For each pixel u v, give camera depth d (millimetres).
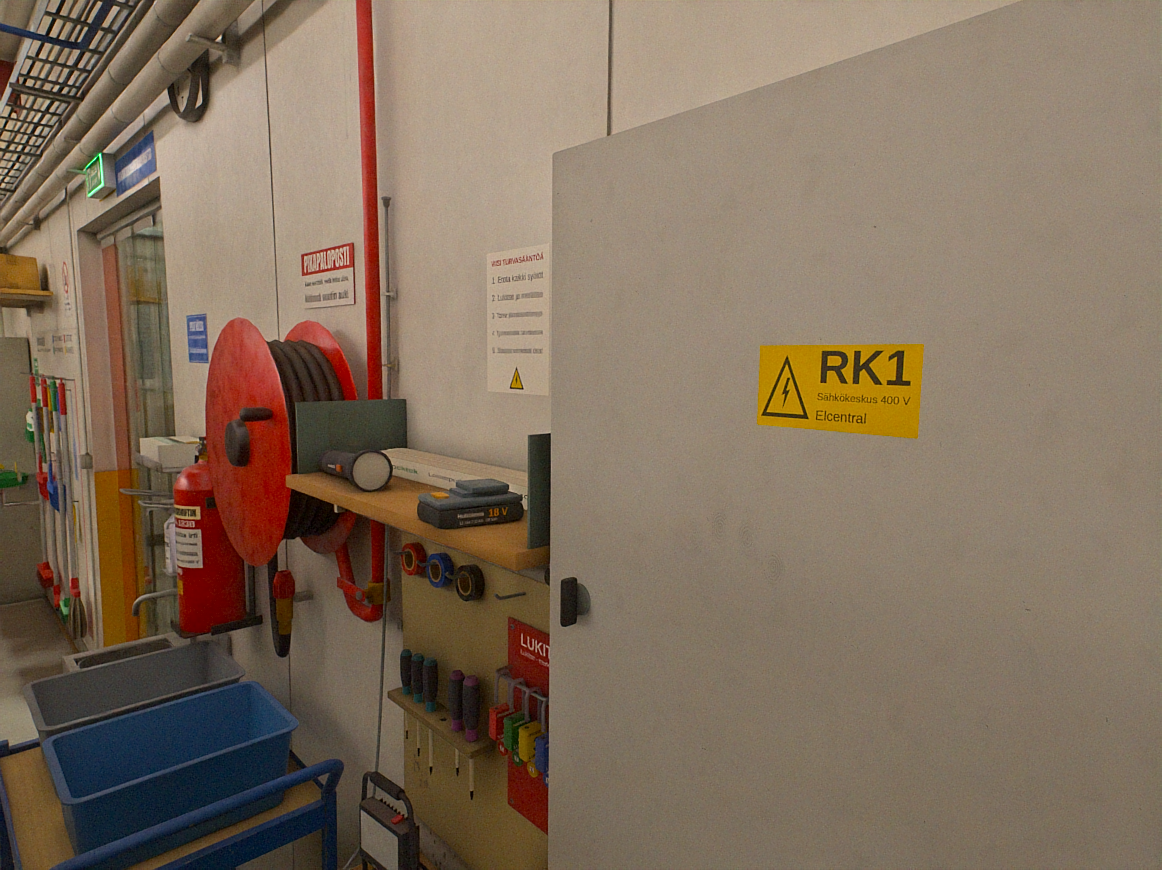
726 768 607
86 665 2319
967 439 450
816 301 517
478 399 1171
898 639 490
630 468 665
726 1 776
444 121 1188
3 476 5203
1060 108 405
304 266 1640
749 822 593
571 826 765
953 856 475
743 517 576
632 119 884
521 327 1069
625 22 883
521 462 1097
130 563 3939
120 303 3809
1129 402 390
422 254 1268
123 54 2283
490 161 1103
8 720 3710
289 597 1704
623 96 893
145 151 2576
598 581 708
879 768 507
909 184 465
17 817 1526
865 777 515
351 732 1626
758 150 544
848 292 499
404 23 1257
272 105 1715
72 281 3862
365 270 1326
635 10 870
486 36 1089
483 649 1179
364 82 1287
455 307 1202
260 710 1679
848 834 529
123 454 3877
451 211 1191
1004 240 428
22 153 4172
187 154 2230
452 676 1183
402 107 1282
